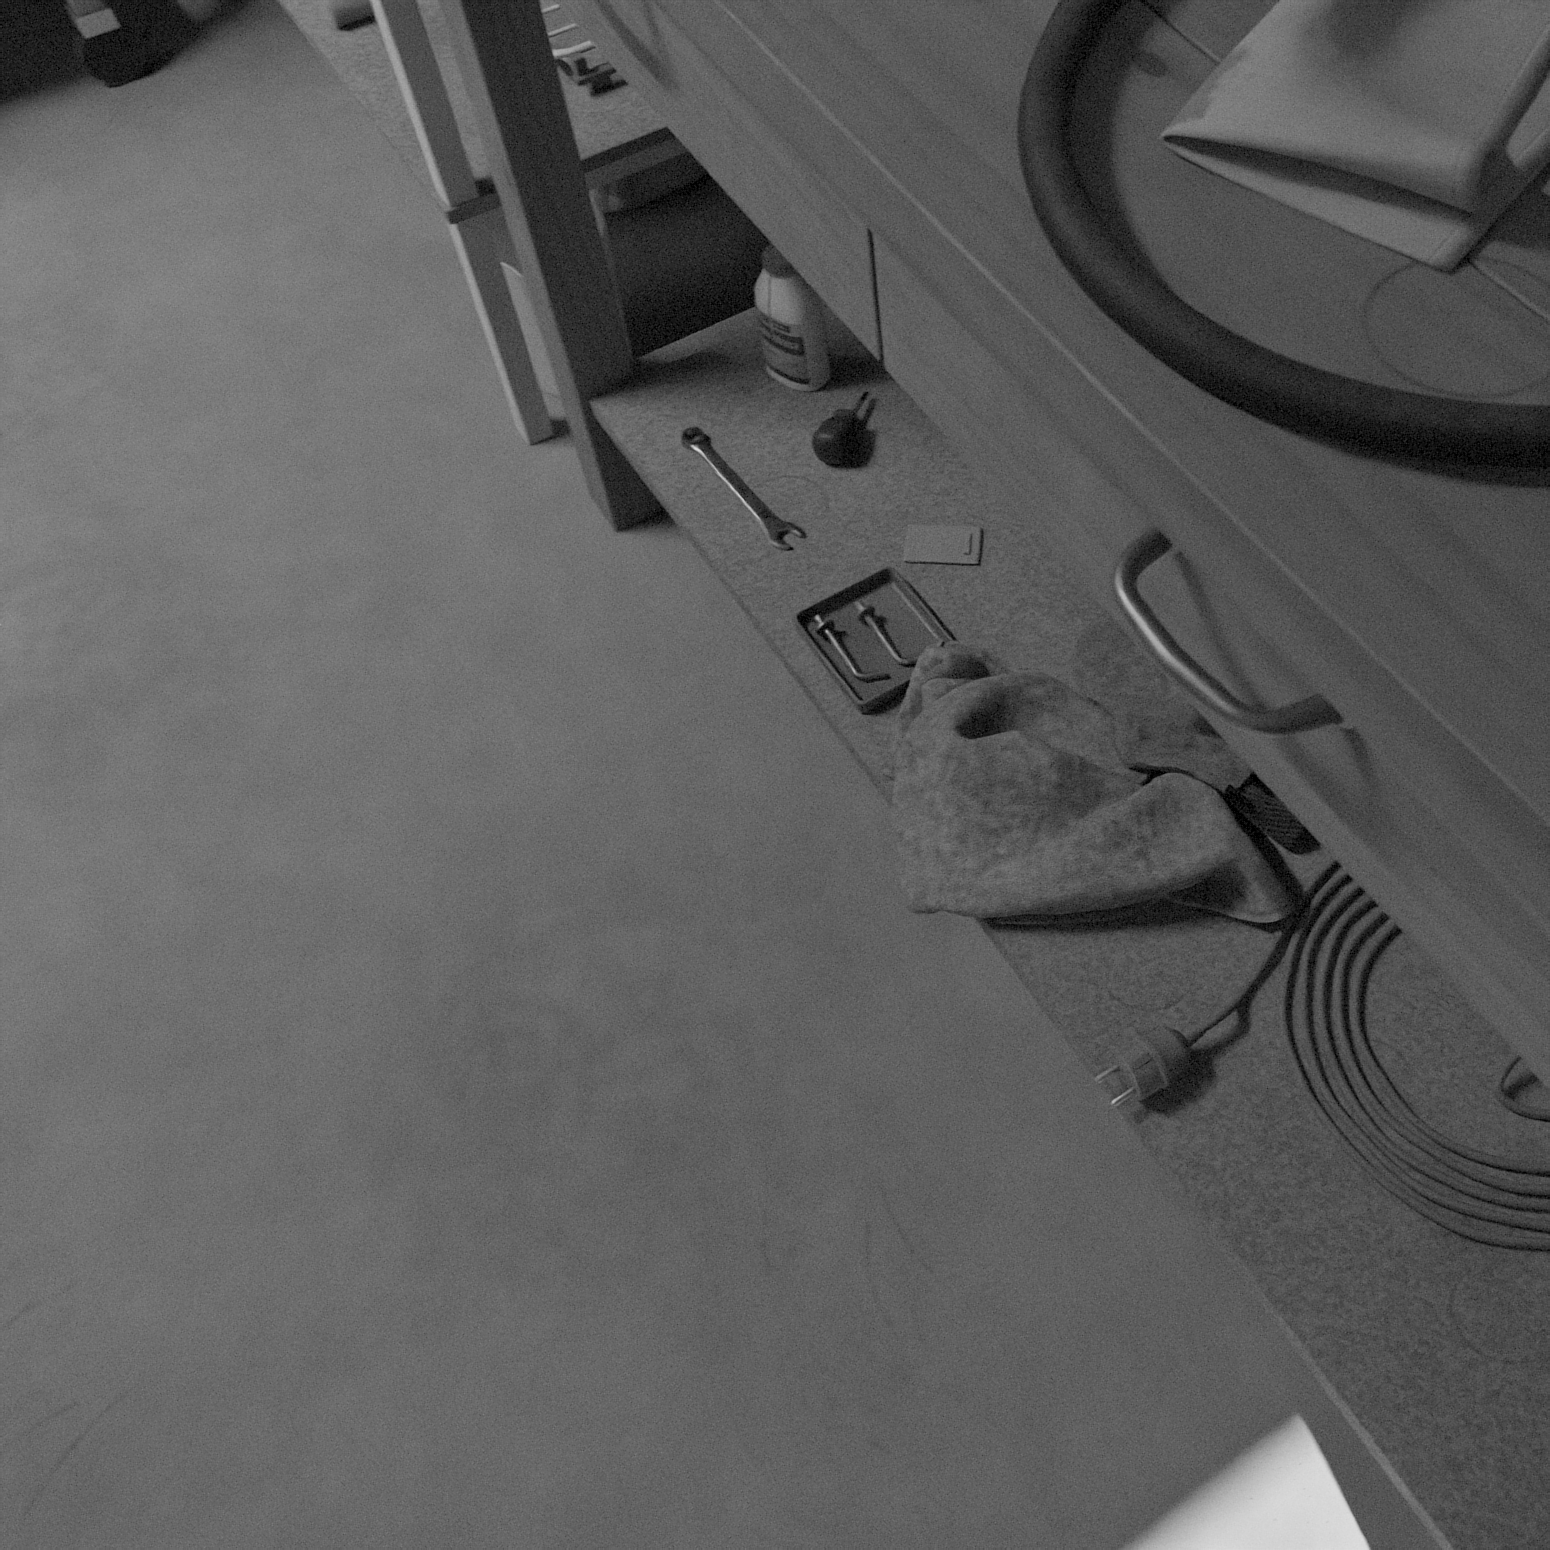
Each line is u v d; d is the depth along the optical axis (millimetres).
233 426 1901
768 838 1579
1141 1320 1322
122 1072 1464
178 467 1867
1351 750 702
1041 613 1495
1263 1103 1229
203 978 1512
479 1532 1254
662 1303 1339
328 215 2105
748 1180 1392
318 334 1985
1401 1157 1199
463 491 1841
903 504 1574
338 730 1662
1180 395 625
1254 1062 1247
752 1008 1480
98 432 1898
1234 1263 1178
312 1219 1386
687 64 992
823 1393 1298
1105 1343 1313
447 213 1638
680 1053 1457
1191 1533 1240
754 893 1546
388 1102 1441
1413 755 561
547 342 1651
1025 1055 1448
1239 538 591
